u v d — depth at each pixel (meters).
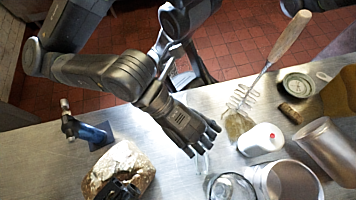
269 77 0.550
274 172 0.431
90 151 0.469
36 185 0.443
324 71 0.551
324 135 0.375
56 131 0.503
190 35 0.832
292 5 0.528
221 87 0.542
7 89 1.558
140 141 0.480
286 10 0.566
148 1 2.184
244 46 1.806
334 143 0.367
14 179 0.452
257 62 1.712
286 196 0.385
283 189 0.407
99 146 0.474
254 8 2.045
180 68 1.721
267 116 0.495
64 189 0.436
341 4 0.411
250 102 0.516
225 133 0.480
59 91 1.666
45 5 1.750
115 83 0.245
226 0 2.128
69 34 0.362
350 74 0.407
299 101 0.511
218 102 0.521
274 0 2.090
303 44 1.783
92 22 0.367
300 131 0.470
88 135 0.404
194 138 0.321
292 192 0.370
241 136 0.441
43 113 1.573
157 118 0.310
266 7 2.044
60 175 0.451
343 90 0.429
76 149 0.478
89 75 0.280
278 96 0.521
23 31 1.897
